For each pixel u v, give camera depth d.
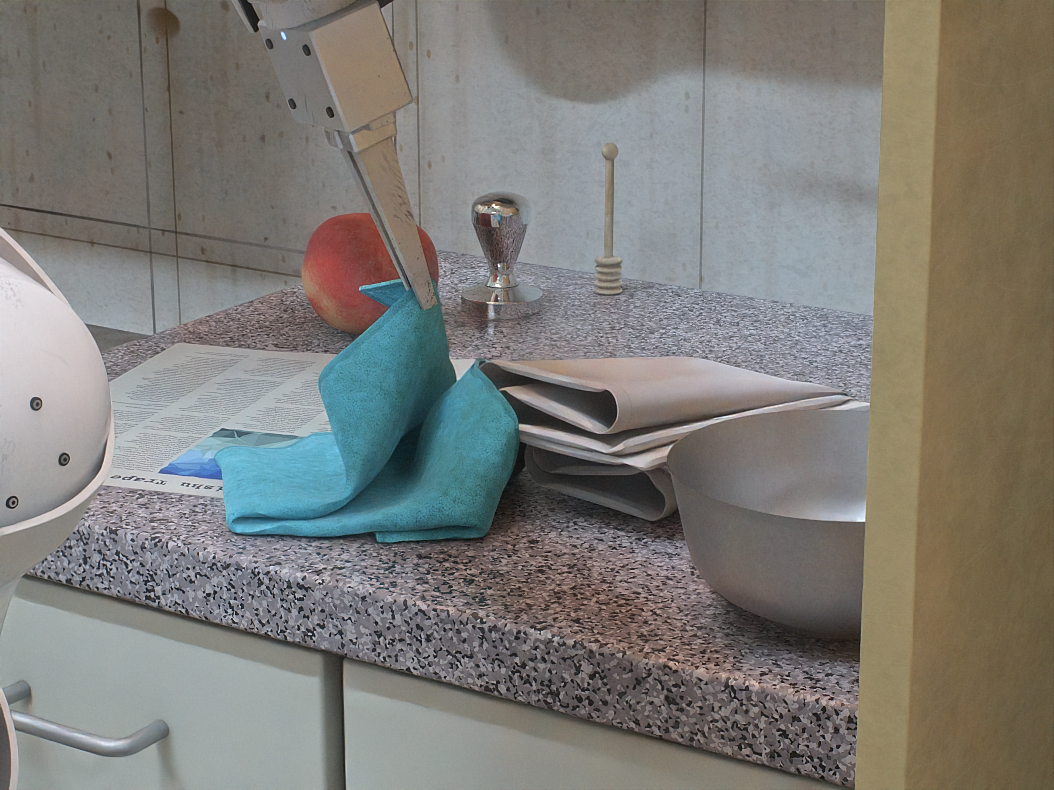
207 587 1.311
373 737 1.285
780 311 1.761
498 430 1.326
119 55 2.074
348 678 1.284
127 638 1.365
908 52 0.747
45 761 1.427
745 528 1.144
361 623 1.259
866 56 1.708
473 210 1.739
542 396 1.337
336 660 1.303
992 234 0.801
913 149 0.754
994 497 0.840
